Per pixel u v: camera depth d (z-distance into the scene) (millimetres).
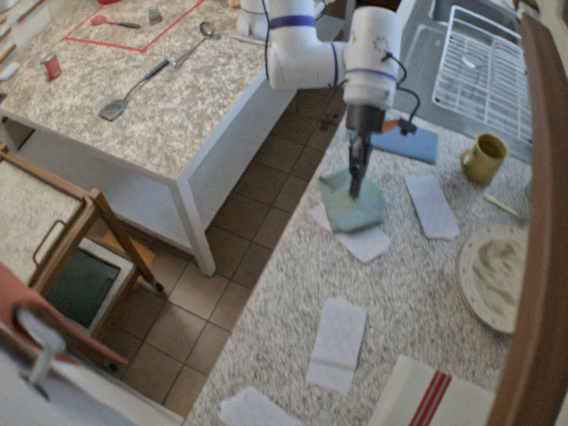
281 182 1979
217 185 1685
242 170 1723
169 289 1695
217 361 662
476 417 580
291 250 770
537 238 166
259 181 1983
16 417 177
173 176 1124
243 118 1885
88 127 1240
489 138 817
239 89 1309
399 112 962
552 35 260
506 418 117
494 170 793
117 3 1711
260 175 2002
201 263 1616
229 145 1798
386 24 701
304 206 821
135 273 1480
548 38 254
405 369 642
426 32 1174
